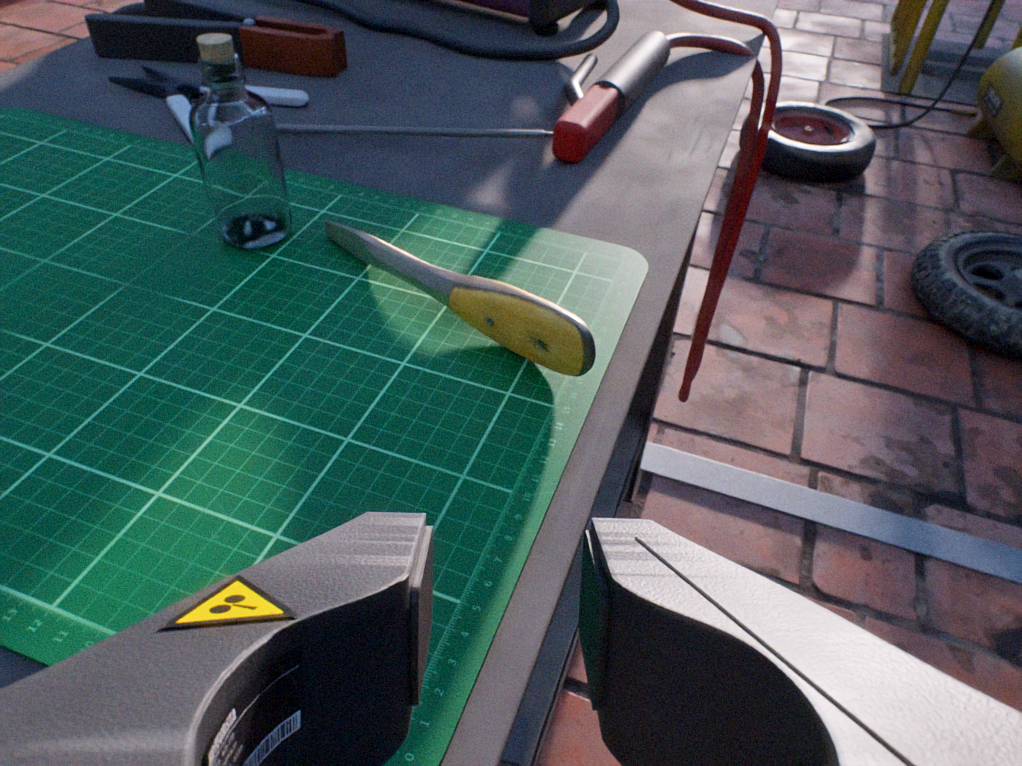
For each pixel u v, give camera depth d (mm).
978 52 3002
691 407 1456
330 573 84
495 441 304
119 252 392
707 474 1323
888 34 3135
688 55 650
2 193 430
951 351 1613
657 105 568
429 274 358
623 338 361
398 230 418
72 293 365
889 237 1949
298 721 75
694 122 548
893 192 2131
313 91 562
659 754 82
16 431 298
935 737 59
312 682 76
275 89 540
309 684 76
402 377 330
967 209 2073
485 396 323
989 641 1115
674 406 1456
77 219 413
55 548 260
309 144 499
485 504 280
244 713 67
